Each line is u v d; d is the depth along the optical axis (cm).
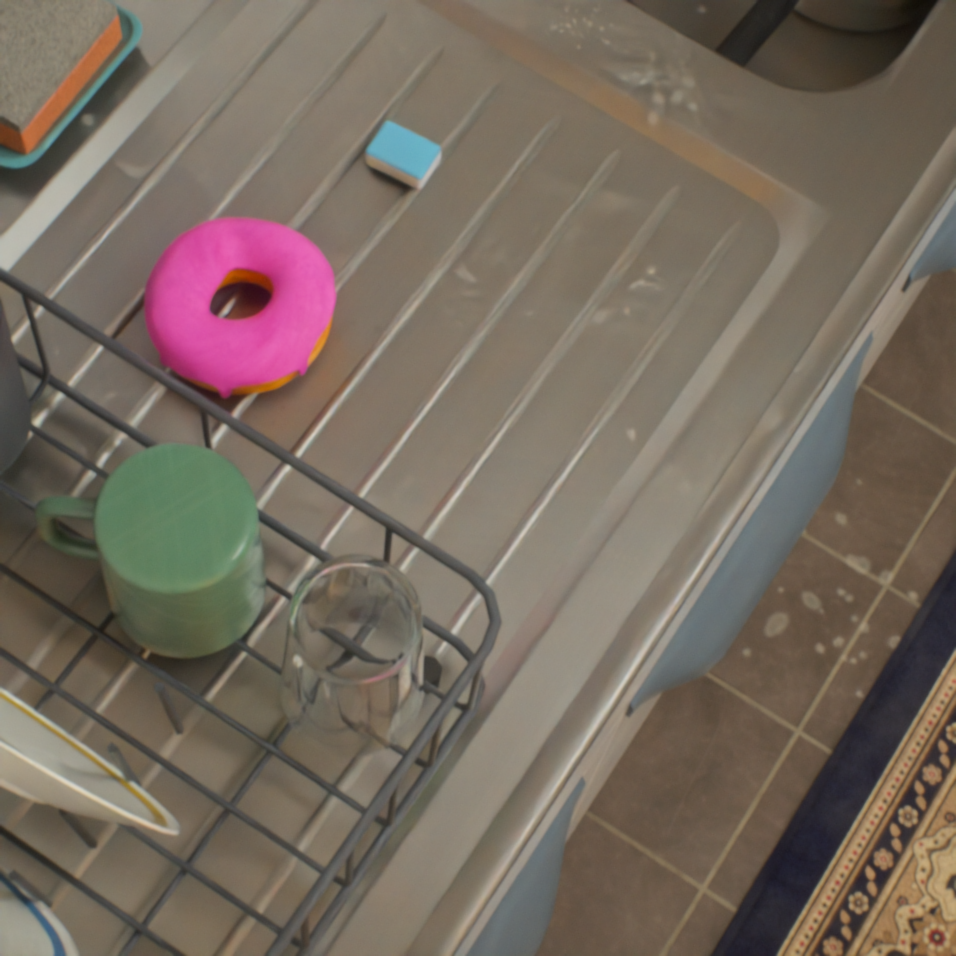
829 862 184.5
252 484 101.9
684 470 103.3
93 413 100.5
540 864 122.4
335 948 91.7
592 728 96.6
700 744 189.2
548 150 111.8
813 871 184.1
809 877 183.8
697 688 191.5
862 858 185.0
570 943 180.3
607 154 112.0
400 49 113.8
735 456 103.8
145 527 88.1
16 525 99.9
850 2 138.6
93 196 108.2
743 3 142.3
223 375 100.6
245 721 96.6
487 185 110.5
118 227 107.5
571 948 180.2
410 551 100.7
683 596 100.0
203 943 92.1
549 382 105.7
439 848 94.0
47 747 89.6
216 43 113.0
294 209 108.8
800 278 108.7
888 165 112.2
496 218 109.6
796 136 112.5
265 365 100.8
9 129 105.2
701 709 190.6
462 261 108.3
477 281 107.9
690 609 128.9
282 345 100.9
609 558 100.9
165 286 101.4
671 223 110.4
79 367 103.5
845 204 110.9
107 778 89.0
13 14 107.1
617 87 113.0
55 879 92.8
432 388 104.8
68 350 104.2
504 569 101.0
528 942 123.2
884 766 188.8
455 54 114.0
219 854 93.8
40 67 105.8
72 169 108.1
